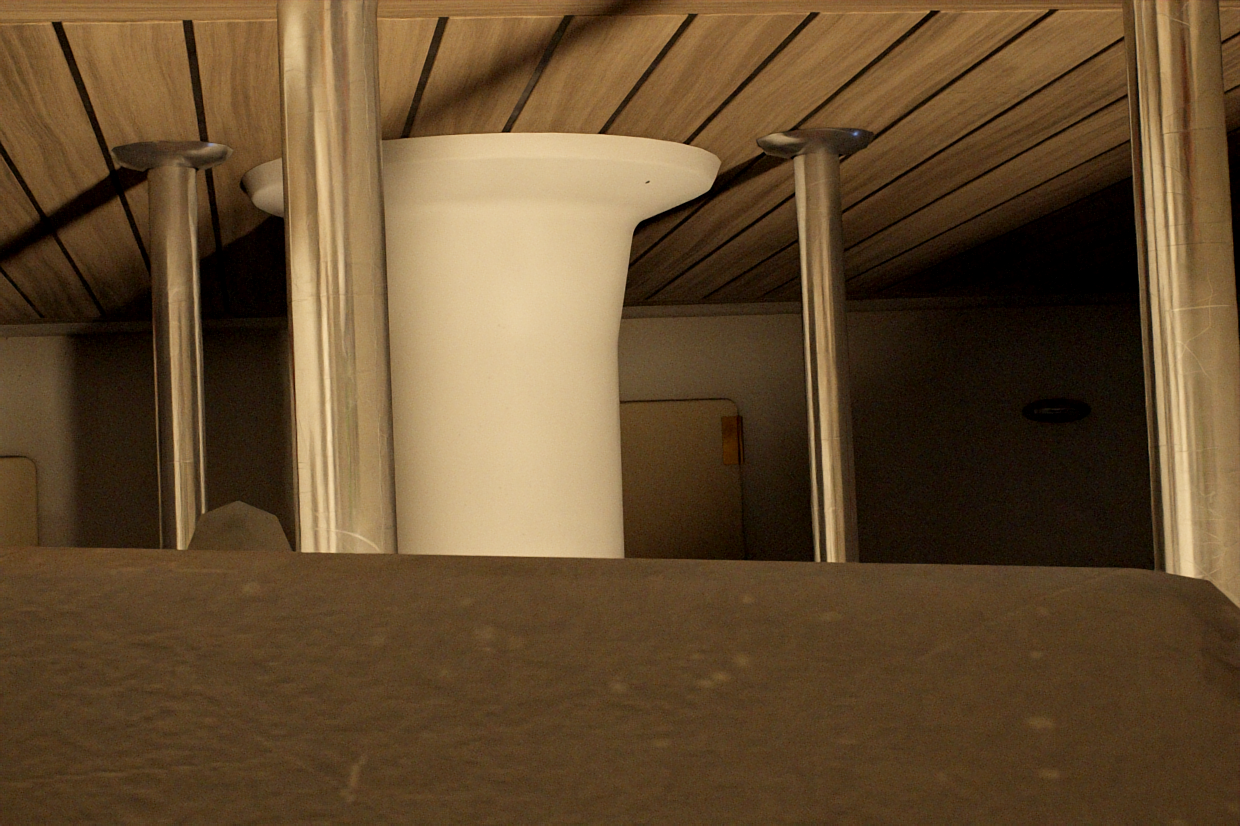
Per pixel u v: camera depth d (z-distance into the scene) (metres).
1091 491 2.350
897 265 1.950
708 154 1.354
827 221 1.309
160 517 1.260
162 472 1.258
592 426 1.346
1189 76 0.635
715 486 2.291
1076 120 1.304
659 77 1.137
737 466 2.295
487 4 0.972
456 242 1.316
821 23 1.035
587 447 1.342
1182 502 0.631
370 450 0.601
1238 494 0.631
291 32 0.608
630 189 1.332
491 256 1.316
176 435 1.255
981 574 0.053
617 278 1.369
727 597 0.051
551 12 0.991
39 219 1.499
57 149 1.257
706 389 2.304
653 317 2.295
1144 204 0.640
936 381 2.335
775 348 2.316
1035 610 0.051
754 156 1.378
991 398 2.342
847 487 1.303
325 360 0.601
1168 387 0.634
